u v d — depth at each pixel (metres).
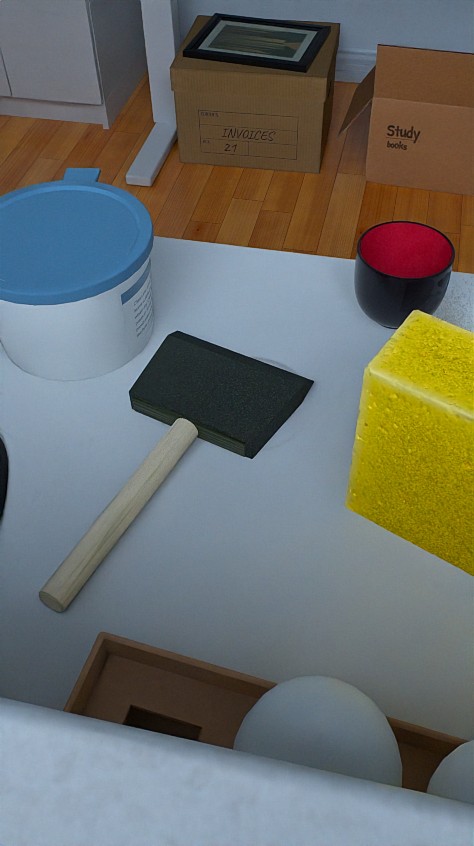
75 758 0.134
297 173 2.050
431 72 1.742
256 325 0.533
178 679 0.340
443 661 0.373
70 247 0.469
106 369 0.501
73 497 0.441
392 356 0.354
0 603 0.399
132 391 0.472
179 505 0.436
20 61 2.104
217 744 0.322
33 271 0.454
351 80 2.376
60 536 0.424
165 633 0.386
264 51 1.926
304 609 0.393
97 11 2.021
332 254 1.819
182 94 1.949
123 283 0.458
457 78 1.738
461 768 0.247
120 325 0.482
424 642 0.380
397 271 0.541
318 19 2.279
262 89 1.896
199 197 1.986
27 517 0.433
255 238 1.866
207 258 0.584
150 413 0.473
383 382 0.348
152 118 2.260
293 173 2.051
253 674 0.371
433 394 0.338
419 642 0.380
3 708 0.141
